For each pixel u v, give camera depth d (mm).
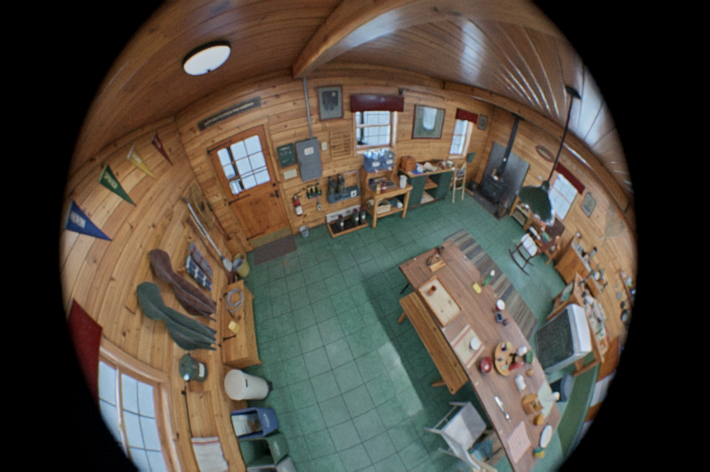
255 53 676
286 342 2049
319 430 1342
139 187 671
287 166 2466
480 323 1331
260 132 1937
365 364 1860
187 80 493
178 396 588
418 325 1709
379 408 1500
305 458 1089
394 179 3256
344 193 3100
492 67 584
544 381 668
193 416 611
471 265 1796
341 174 2975
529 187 626
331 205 3336
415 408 1445
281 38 569
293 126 2096
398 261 2853
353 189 3149
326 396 1617
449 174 3503
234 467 579
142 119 428
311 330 2165
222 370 1351
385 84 2094
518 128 2553
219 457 508
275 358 1899
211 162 1810
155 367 508
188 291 1198
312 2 264
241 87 1397
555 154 1723
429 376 1673
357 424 1390
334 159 2708
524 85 506
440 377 1638
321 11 347
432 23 360
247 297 2197
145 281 690
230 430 906
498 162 3692
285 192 2741
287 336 2104
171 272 997
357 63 1730
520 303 2030
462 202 4009
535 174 2591
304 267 2853
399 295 2448
